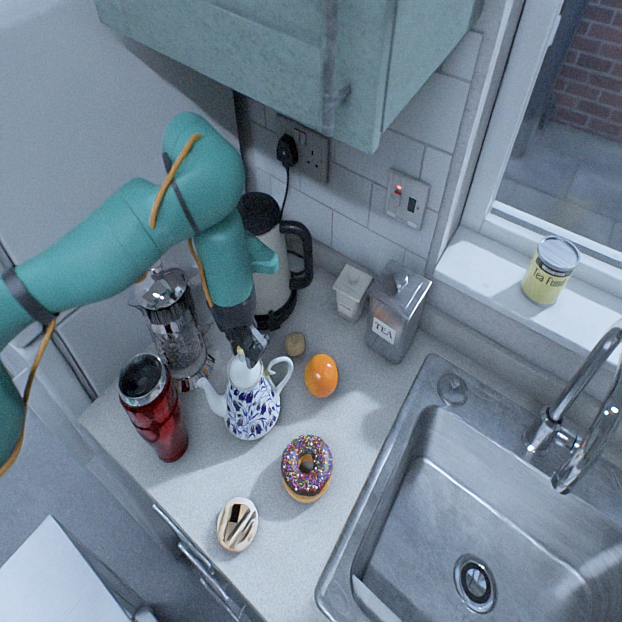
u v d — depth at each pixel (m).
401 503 0.945
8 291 0.407
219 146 0.442
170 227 0.443
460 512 0.937
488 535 0.913
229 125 0.966
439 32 0.487
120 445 0.834
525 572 0.877
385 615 0.714
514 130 0.788
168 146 0.460
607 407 0.503
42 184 0.664
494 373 0.925
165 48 0.561
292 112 0.483
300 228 0.875
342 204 0.948
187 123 0.457
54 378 0.808
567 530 0.839
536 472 0.812
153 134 0.801
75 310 0.797
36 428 1.869
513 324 0.849
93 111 0.691
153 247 0.441
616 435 0.823
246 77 0.499
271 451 0.825
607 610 0.797
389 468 0.806
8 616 0.847
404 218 0.850
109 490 1.665
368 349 0.960
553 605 0.847
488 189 0.870
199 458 0.818
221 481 0.794
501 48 0.662
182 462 0.814
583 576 0.868
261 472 0.803
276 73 0.469
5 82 0.579
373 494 0.779
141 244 0.430
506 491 0.889
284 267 0.942
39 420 1.890
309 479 0.748
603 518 0.770
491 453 0.860
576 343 0.771
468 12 0.553
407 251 0.904
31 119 0.620
